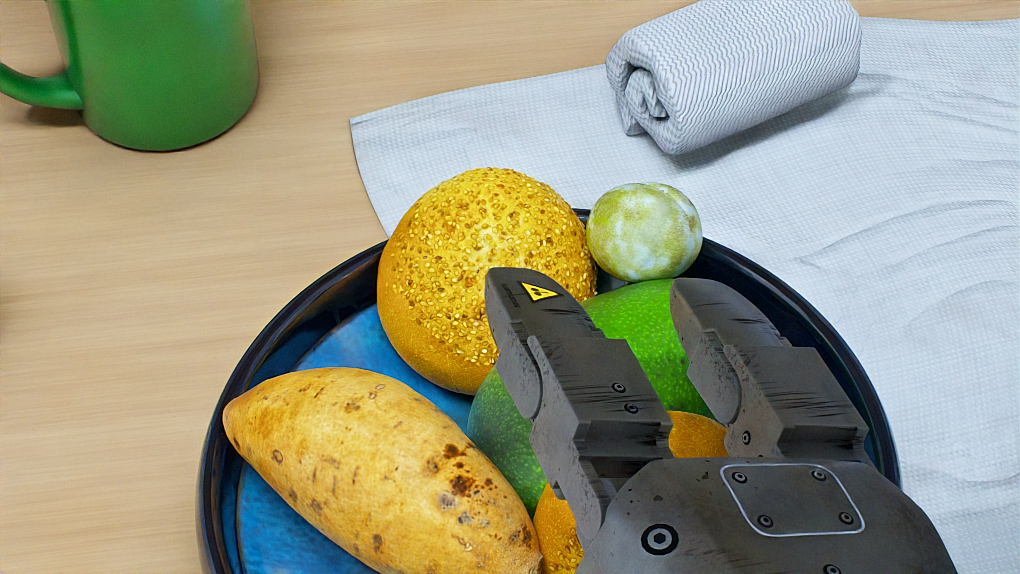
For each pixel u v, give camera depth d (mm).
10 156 776
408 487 556
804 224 746
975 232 742
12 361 708
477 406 609
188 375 703
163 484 672
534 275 526
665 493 440
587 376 477
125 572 649
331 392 576
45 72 807
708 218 749
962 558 648
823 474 460
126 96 749
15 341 714
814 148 772
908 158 768
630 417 468
